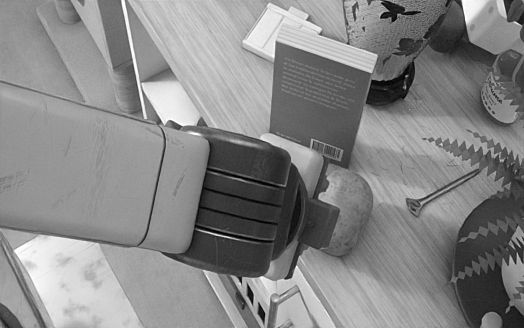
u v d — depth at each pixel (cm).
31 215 30.8
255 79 94.8
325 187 60.6
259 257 38.4
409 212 85.7
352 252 82.8
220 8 100.7
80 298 98.4
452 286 81.2
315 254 82.5
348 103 77.6
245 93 93.6
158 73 133.7
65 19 198.5
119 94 179.0
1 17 205.0
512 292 76.4
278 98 81.9
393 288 80.8
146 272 168.0
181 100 130.8
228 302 156.9
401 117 92.6
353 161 89.0
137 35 122.3
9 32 202.4
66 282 99.5
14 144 29.9
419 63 97.1
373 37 80.2
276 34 97.1
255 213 37.8
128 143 33.2
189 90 94.4
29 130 30.2
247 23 99.5
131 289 165.8
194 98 93.9
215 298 165.4
